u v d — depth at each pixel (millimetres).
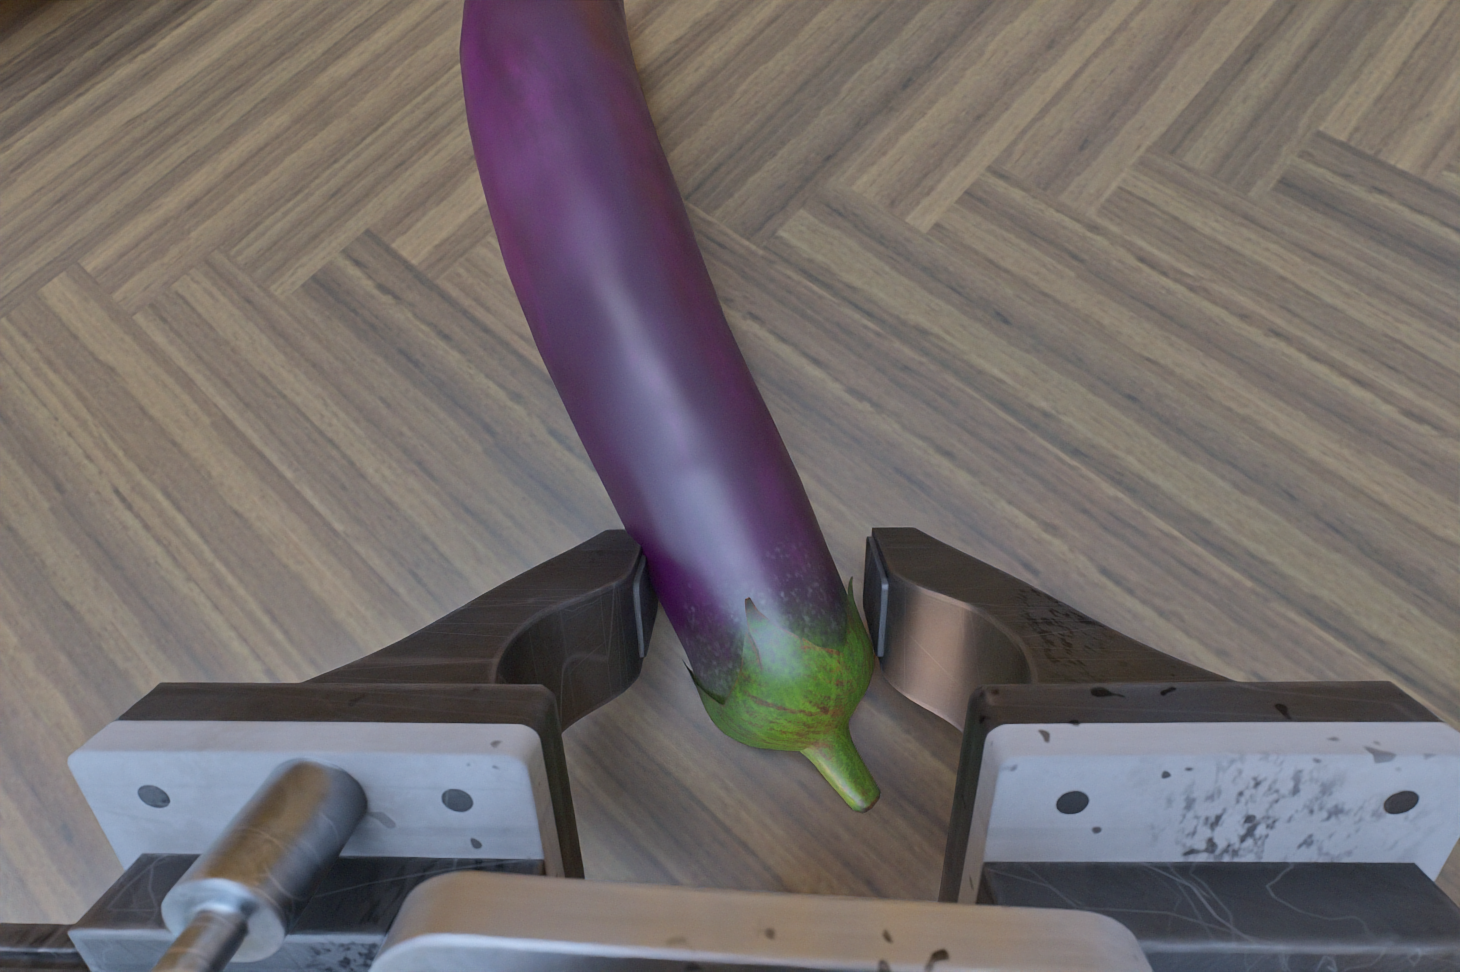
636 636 121
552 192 134
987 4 201
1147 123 183
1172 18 194
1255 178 175
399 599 155
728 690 116
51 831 144
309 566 159
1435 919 58
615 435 126
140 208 199
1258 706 64
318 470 167
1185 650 139
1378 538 143
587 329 129
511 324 177
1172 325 163
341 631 153
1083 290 168
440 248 186
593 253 130
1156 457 153
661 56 204
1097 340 163
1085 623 97
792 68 198
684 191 186
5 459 175
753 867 132
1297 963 57
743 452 123
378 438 169
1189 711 64
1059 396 159
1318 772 59
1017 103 188
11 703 154
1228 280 166
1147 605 143
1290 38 189
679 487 121
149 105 213
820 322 170
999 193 179
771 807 135
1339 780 59
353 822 61
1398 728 61
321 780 60
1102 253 171
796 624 115
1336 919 58
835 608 120
